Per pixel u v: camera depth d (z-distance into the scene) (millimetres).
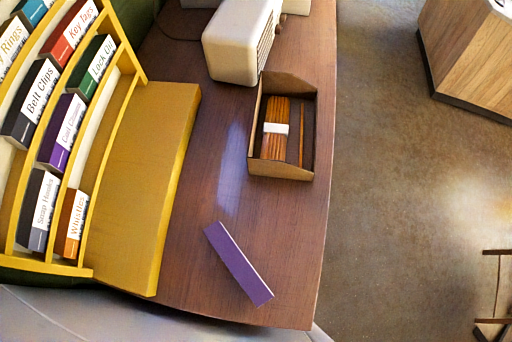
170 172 551
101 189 538
